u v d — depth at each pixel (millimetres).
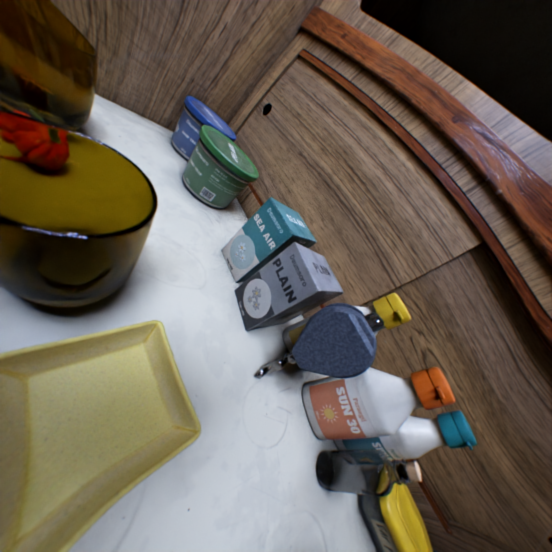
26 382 62
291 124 285
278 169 309
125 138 206
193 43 208
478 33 241
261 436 142
